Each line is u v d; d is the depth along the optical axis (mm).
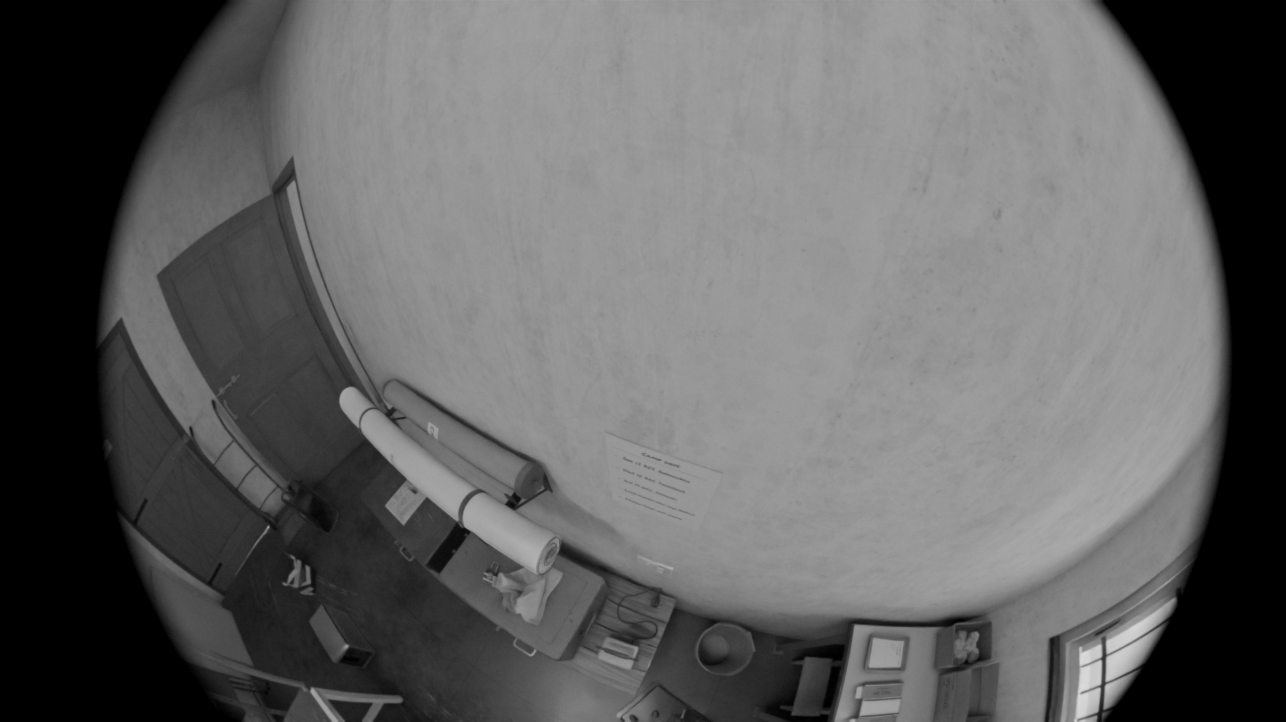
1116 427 131
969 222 175
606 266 345
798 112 190
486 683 920
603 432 543
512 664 1049
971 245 185
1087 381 155
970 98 114
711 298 323
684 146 241
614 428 522
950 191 171
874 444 349
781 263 274
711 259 298
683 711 934
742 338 337
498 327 484
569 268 364
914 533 421
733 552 674
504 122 271
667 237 300
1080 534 229
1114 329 107
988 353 224
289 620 593
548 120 259
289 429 1239
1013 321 193
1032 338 187
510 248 378
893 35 114
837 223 233
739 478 484
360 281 643
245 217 604
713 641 1269
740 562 702
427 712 650
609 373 446
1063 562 287
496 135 284
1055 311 158
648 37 183
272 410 1088
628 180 277
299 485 1143
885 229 217
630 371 428
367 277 607
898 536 440
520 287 412
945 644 533
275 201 788
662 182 268
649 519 706
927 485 351
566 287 383
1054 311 159
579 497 785
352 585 1063
